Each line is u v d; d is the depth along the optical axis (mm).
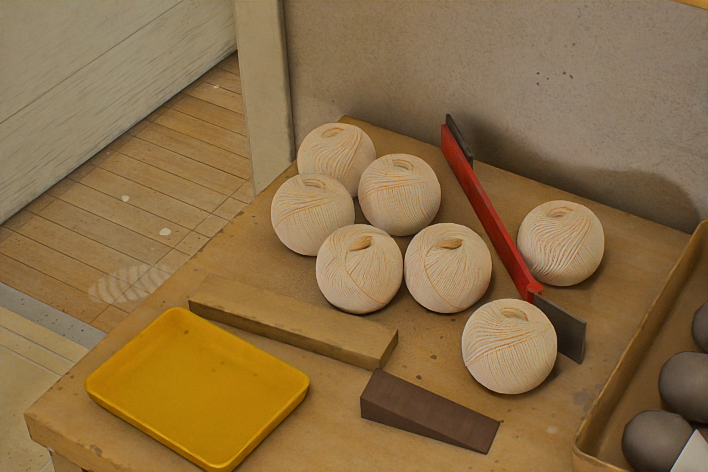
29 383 2149
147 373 1087
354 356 1082
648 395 1048
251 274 1183
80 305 2291
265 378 1077
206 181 2554
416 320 1129
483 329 1027
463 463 1005
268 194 1273
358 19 1295
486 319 1032
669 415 960
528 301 1088
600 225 1133
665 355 1081
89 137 2587
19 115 2393
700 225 1137
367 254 1100
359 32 1305
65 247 2415
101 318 2264
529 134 1257
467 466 1002
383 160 1199
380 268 1100
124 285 2328
